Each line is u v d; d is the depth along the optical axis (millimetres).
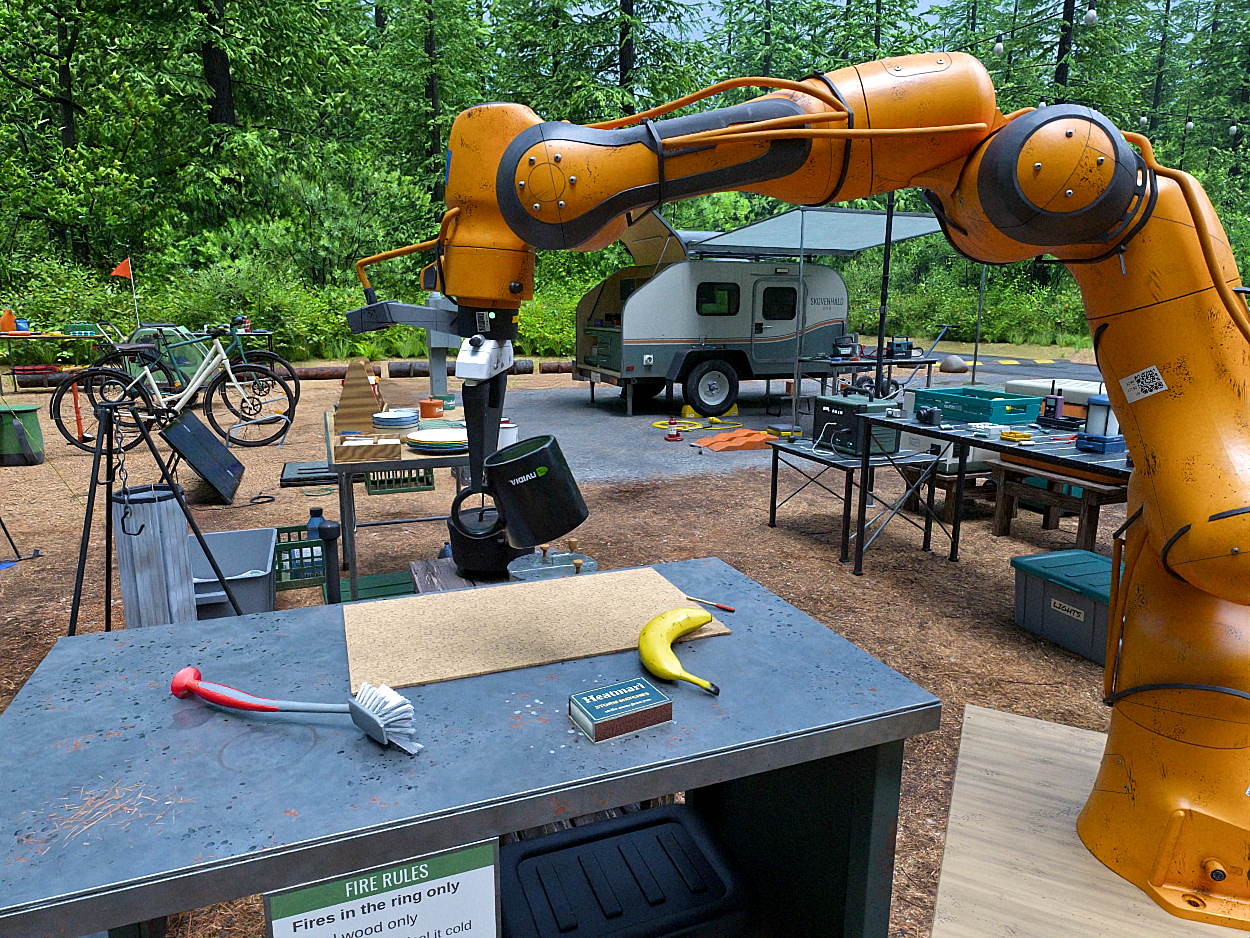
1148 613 707
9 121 14510
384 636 950
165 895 562
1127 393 661
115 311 12036
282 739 732
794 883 1073
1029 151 579
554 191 620
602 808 685
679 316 8045
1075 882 703
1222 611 686
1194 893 677
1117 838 718
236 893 580
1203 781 672
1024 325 20214
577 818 1533
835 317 8739
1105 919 661
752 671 874
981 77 636
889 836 857
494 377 824
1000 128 662
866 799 851
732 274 8177
